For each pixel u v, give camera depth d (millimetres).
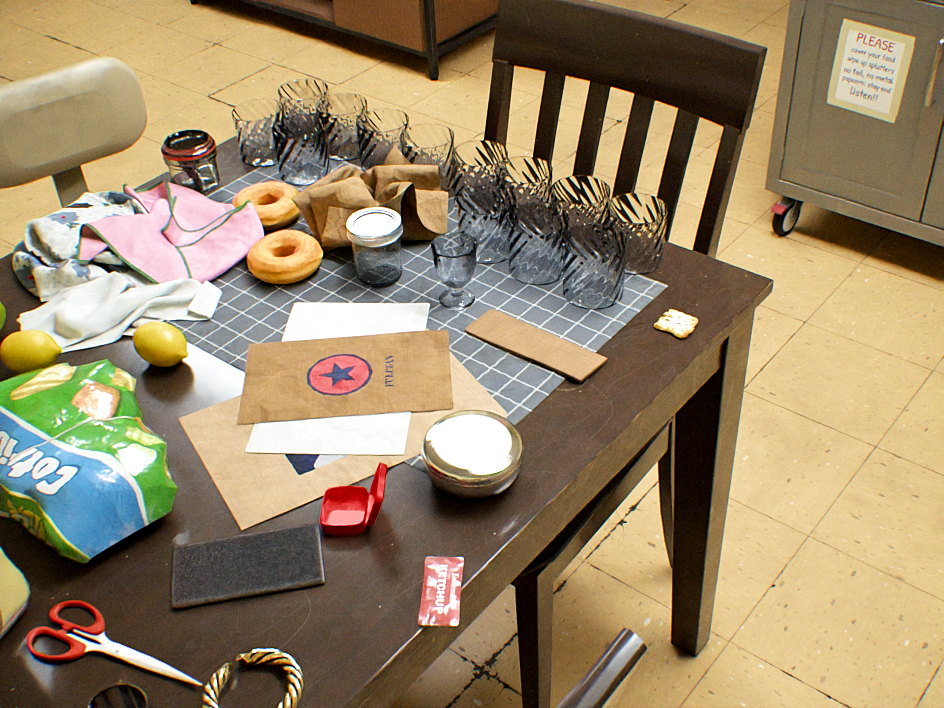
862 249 2894
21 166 1927
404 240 1604
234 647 1074
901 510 2192
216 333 1461
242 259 1578
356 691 1030
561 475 1234
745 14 4099
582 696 738
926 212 2650
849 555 2111
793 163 2810
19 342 1381
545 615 1611
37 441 1200
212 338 1453
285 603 1112
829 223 2996
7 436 1208
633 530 2182
